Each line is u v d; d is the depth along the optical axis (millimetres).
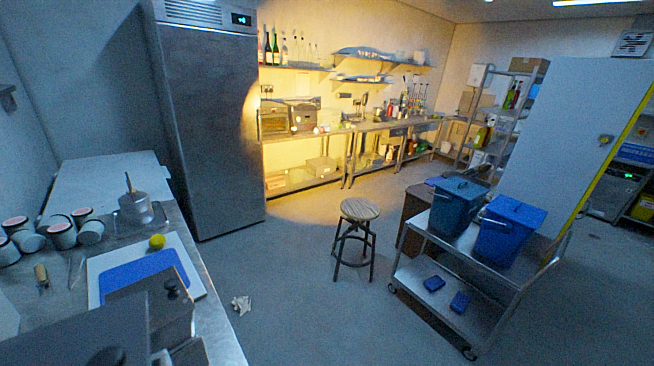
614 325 1879
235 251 2257
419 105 5073
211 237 2399
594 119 1198
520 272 1316
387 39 3784
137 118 2222
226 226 2392
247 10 1784
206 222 2240
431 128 5630
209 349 680
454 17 4290
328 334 1639
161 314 498
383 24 3615
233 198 2320
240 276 2007
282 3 2619
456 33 4785
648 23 2989
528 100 4158
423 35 4284
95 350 272
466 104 4935
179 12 1549
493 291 1778
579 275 2356
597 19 3364
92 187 1454
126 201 1068
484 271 1316
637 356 1668
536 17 3729
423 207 2113
